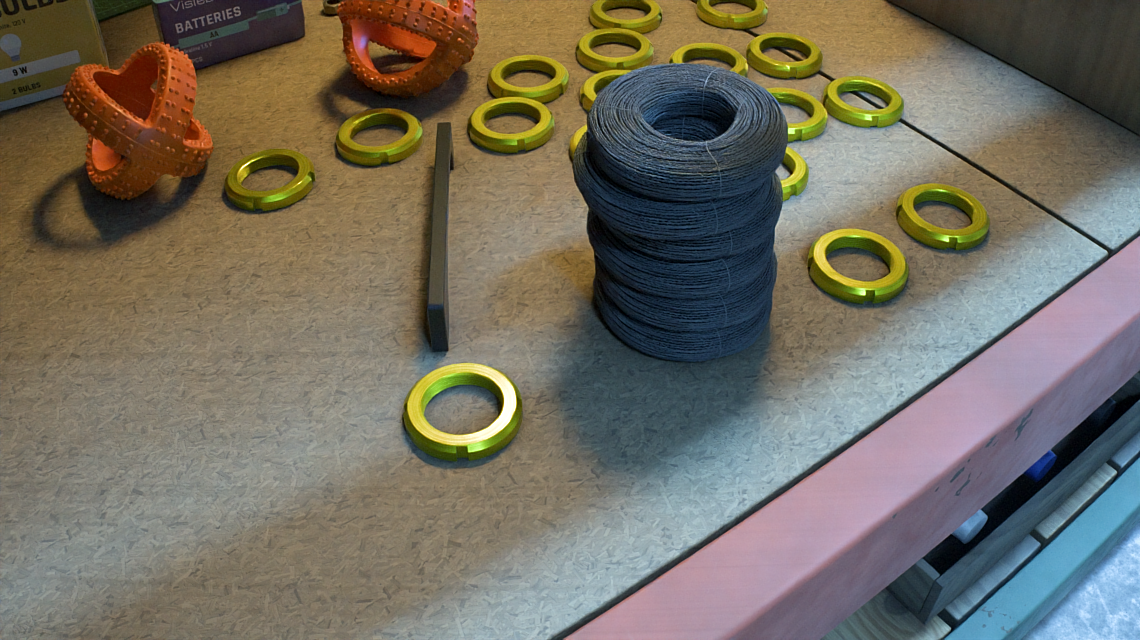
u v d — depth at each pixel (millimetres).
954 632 958
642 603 419
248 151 665
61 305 553
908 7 821
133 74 638
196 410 497
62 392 504
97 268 577
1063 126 699
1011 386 510
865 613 979
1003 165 660
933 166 658
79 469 468
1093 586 1504
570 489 465
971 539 989
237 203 618
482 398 506
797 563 433
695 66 509
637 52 744
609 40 772
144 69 637
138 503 454
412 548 440
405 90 696
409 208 619
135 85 645
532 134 662
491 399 506
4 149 672
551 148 667
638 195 465
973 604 984
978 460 495
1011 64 760
